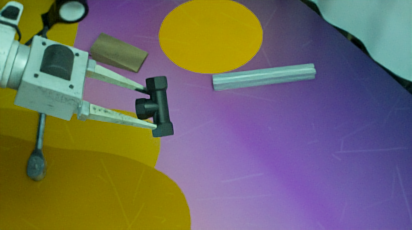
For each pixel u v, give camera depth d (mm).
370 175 903
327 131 963
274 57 1076
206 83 1043
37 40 579
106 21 1163
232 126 980
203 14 1161
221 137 966
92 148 963
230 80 1013
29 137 984
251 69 1059
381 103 996
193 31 1130
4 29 541
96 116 592
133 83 656
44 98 562
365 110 988
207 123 986
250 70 1058
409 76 1020
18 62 545
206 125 983
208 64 1072
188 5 1181
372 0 990
